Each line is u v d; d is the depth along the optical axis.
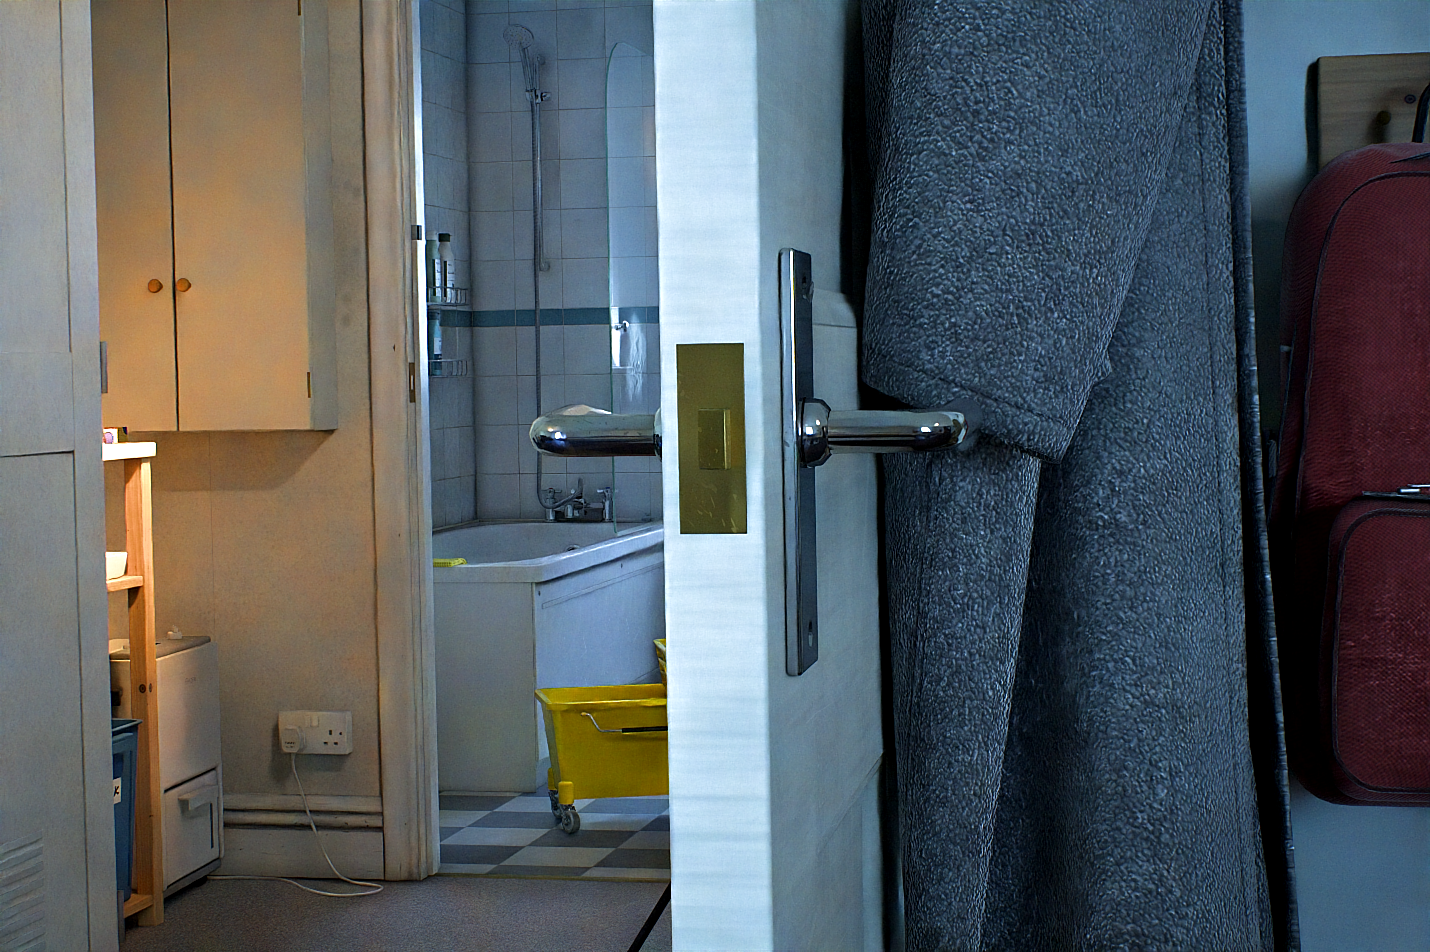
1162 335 1.129
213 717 5.003
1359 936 1.600
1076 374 1.052
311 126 4.898
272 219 4.880
